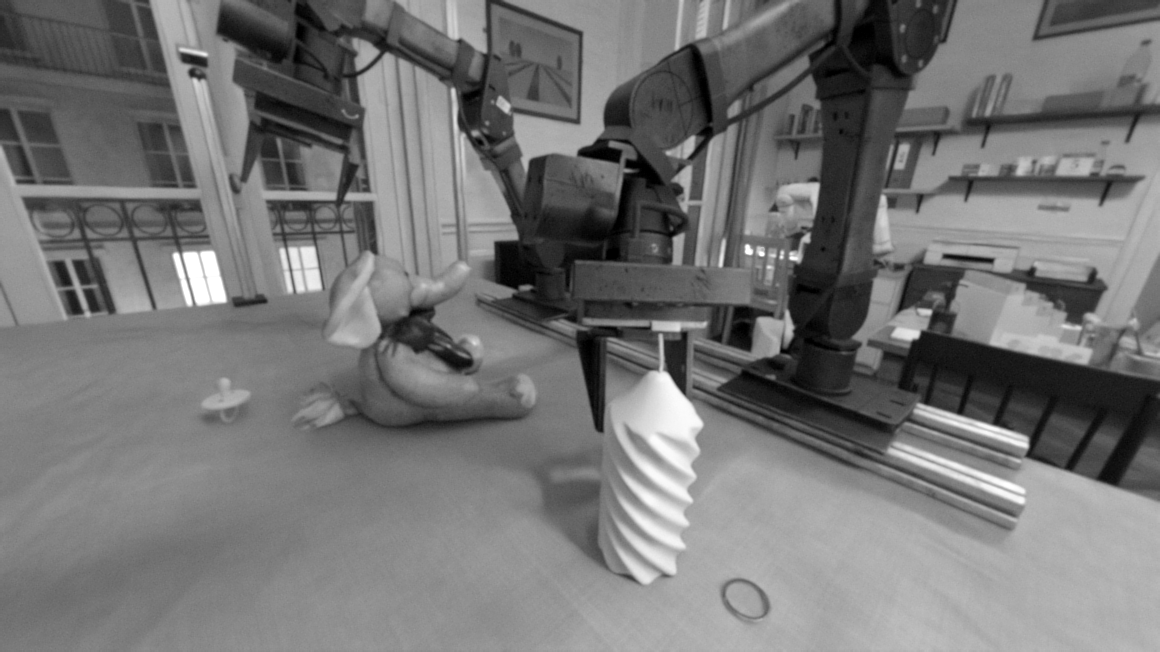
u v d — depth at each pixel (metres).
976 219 2.802
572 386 0.604
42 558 0.304
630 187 0.338
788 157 3.582
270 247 1.408
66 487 0.374
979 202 2.775
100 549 0.313
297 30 0.508
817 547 0.340
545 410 0.535
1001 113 2.593
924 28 0.362
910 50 0.364
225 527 0.337
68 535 0.324
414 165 1.618
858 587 0.306
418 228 1.690
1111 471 0.845
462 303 1.014
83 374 0.585
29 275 1.081
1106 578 0.321
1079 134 2.417
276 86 0.455
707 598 0.293
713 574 0.312
